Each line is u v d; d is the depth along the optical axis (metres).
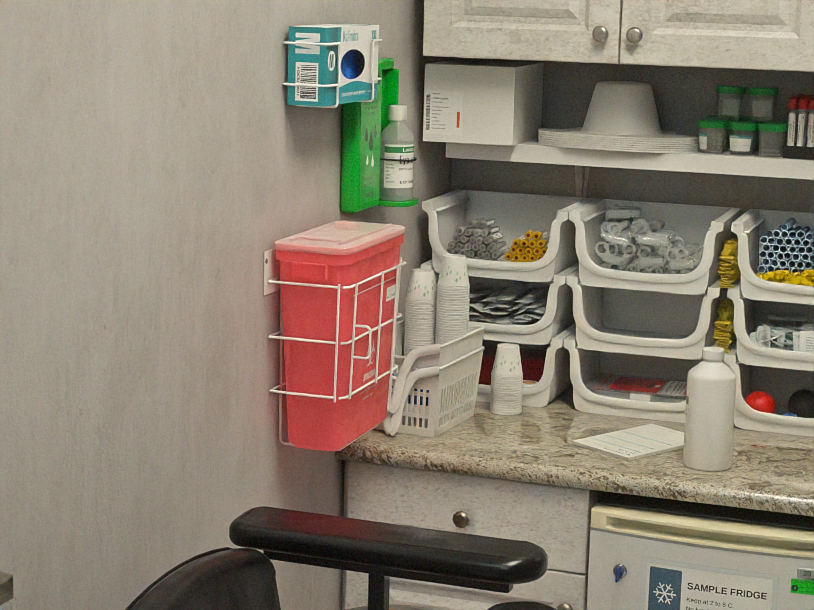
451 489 3.144
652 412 3.394
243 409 2.782
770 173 3.283
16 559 2.166
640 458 3.119
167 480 2.545
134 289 2.399
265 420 2.869
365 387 2.940
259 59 2.726
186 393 2.581
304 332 2.830
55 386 2.220
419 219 3.529
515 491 3.104
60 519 2.260
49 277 2.183
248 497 2.830
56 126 2.168
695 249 3.533
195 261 2.572
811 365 3.276
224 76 2.612
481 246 3.481
